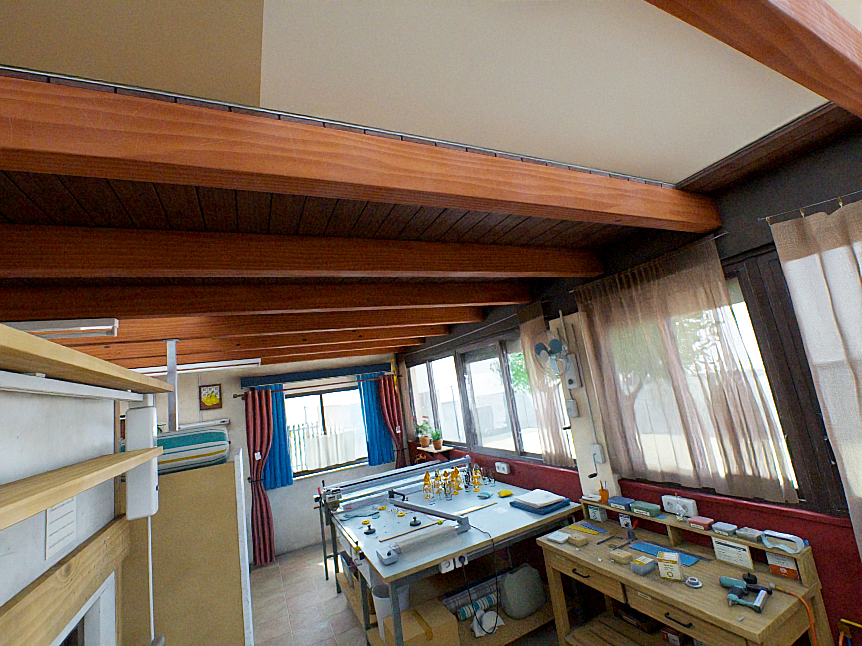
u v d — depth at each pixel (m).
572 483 2.856
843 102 0.964
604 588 1.953
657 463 2.176
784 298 1.703
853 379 1.411
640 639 2.097
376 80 0.937
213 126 0.902
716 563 1.798
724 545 1.781
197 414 4.767
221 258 1.511
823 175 1.514
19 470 0.554
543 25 0.848
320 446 5.234
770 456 1.688
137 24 0.719
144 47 0.766
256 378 4.970
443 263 1.960
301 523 4.986
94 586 0.727
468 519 2.528
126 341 2.494
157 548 1.084
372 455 5.419
